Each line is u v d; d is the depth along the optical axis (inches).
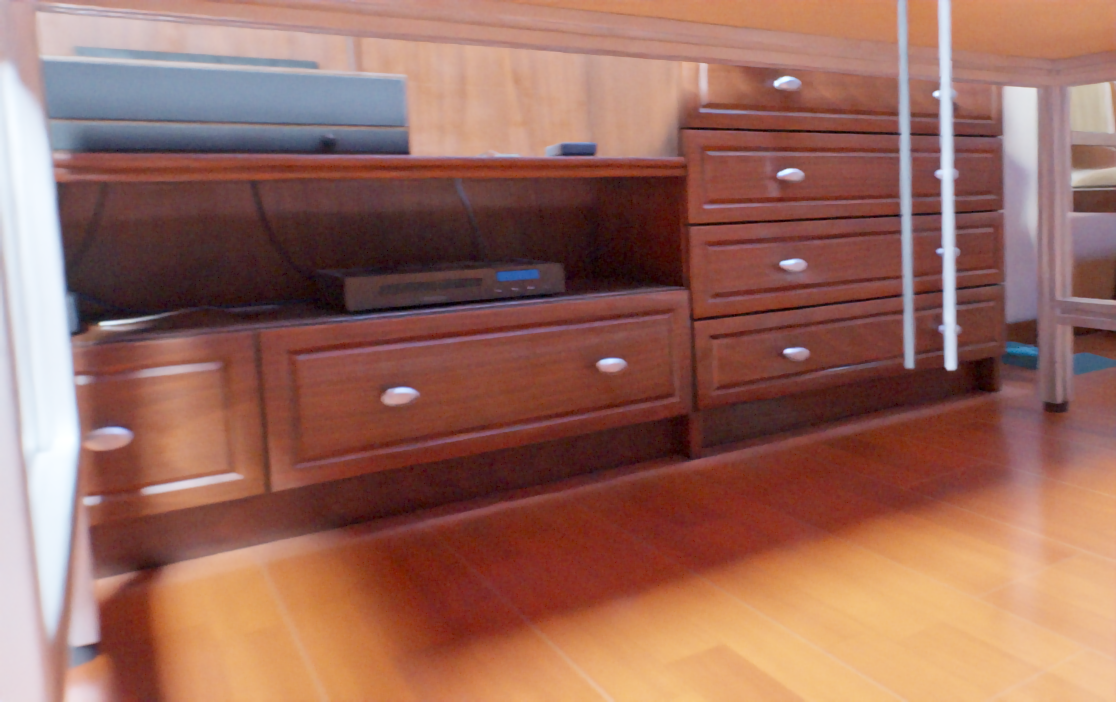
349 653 36.46
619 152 67.05
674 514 51.57
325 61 59.18
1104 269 113.25
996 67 66.65
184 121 45.50
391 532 49.81
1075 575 42.12
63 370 35.18
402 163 49.21
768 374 64.49
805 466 60.05
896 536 47.45
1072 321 70.44
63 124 42.66
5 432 15.39
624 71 65.47
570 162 54.91
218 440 44.71
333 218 59.90
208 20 37.93
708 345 61.41
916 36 57.82
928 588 41.14
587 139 70.26
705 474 58.85
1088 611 38.51
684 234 60.75
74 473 31.21
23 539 15.59
